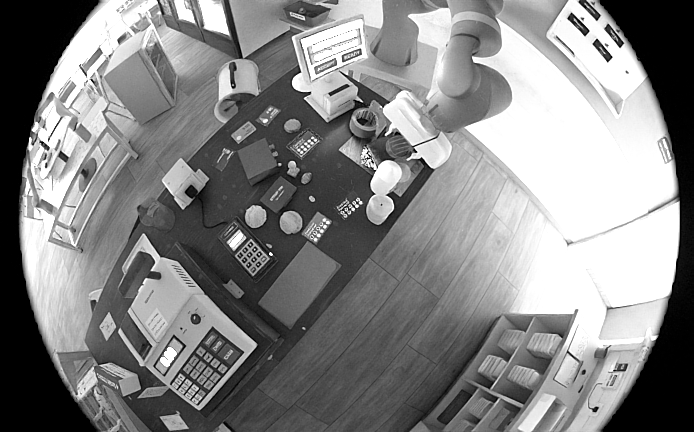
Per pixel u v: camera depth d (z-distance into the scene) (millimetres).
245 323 634
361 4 1540
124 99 1420
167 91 1709
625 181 970
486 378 1452
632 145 759
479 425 924
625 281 1371
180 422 573
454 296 1726
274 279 775
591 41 577
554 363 776
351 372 1534
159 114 1895
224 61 2106
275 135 899
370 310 1657
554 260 1879
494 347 1520
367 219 850
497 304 1733
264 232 809
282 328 738
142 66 1269
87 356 544
